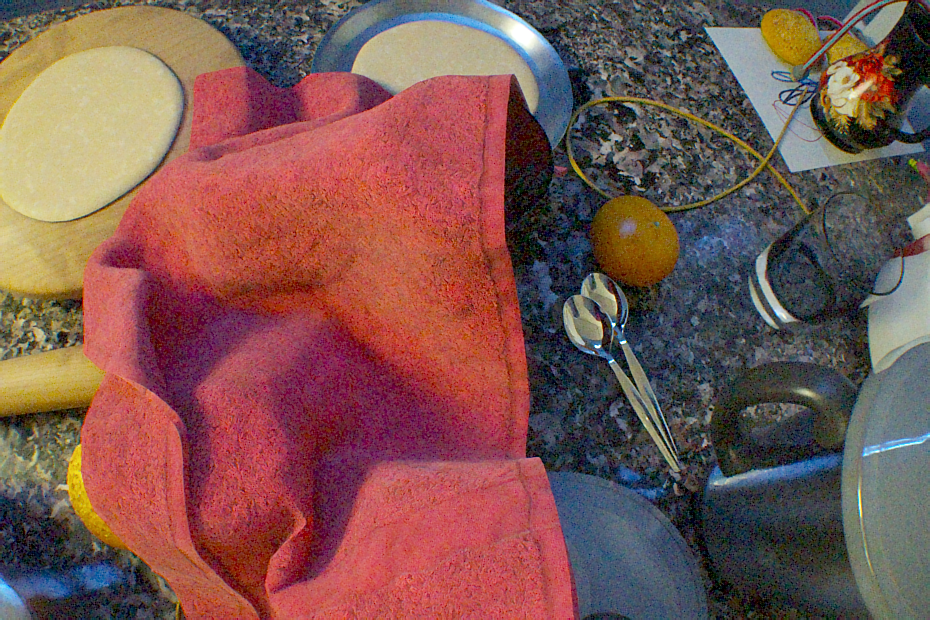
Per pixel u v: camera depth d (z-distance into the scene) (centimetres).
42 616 22.2
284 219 27.8
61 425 31.6
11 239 31.2
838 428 22.6
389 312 32.0
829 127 49.4
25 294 31.1
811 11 204.5
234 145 33.3
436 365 32.3
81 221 32.5
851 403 22.7
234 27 43.7
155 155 34.3
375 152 24.9
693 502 36.5
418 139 25.2
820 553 22.2
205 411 22.9
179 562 22.9
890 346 38.7
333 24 45.2
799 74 50.6
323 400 27.2
